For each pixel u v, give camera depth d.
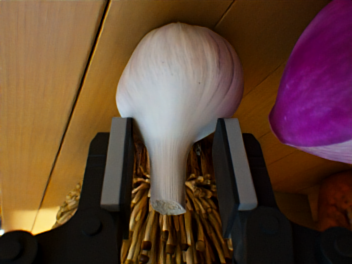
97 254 0.084
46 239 0.092
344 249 0.086
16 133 0.228
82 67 0.165
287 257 0.086
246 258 0.085
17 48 0.151
